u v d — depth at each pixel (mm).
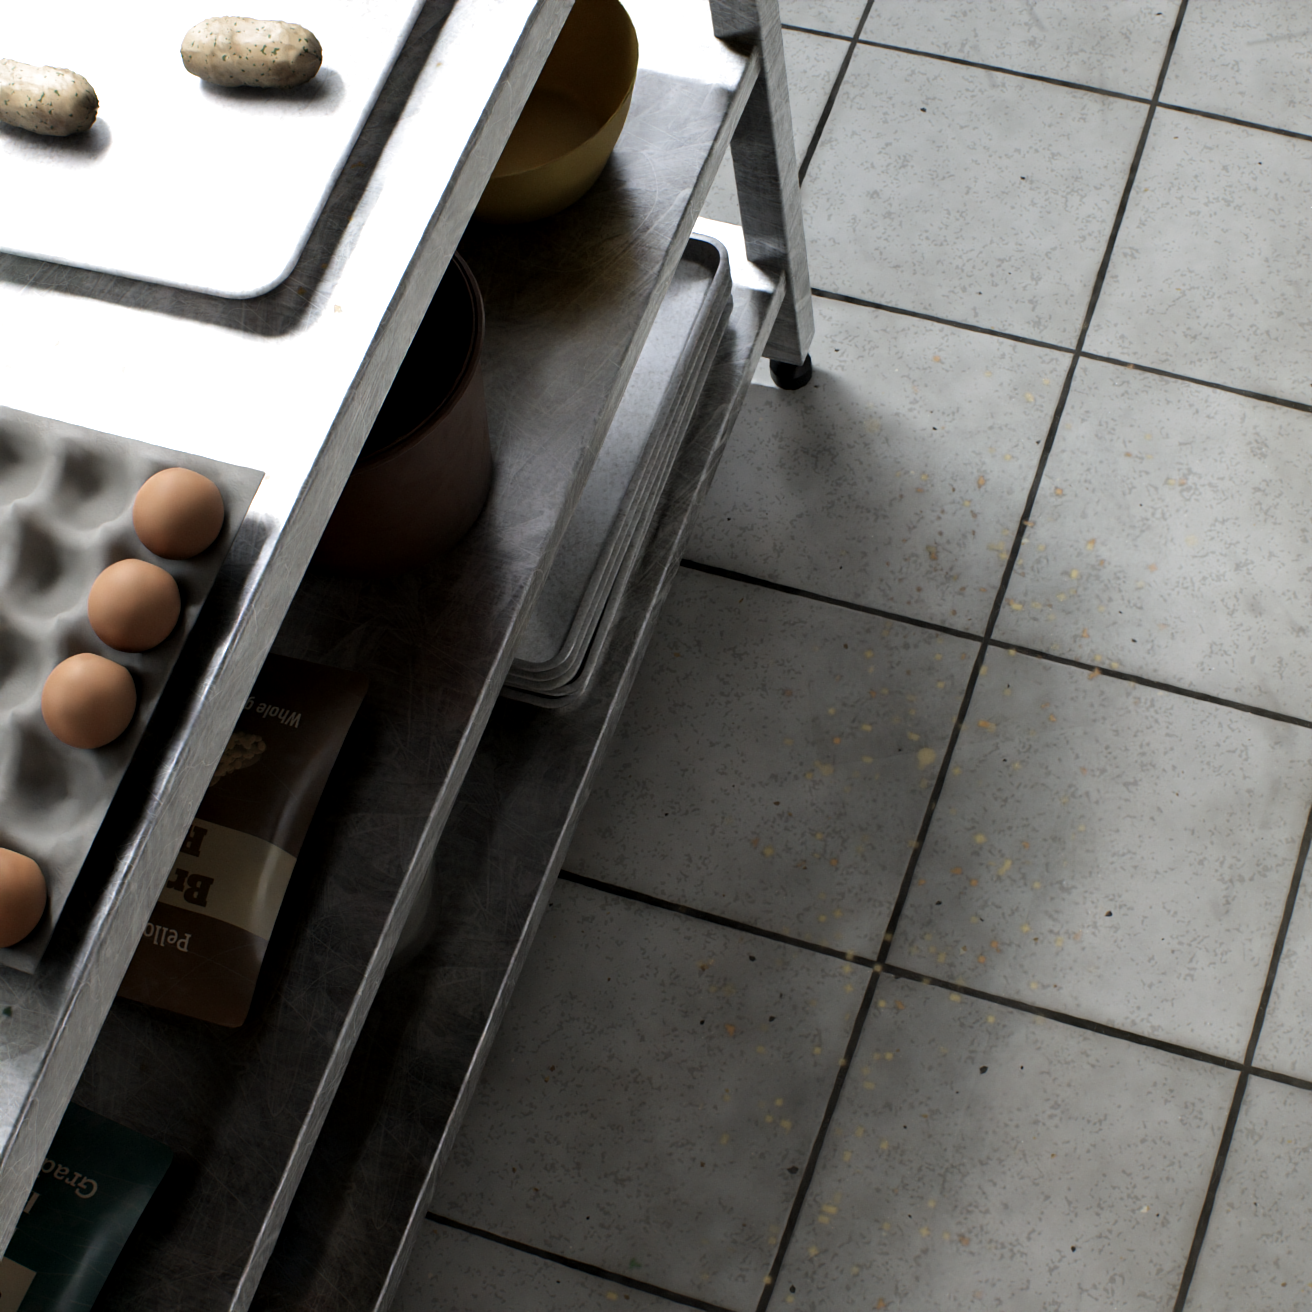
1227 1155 1821
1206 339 2154
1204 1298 1773
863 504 2116
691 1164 1868
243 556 1125
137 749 1085
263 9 1280
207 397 1169
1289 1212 1795
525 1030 1933
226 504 1120
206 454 1154
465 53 1250
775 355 2131
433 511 1531
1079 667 2022
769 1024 1913
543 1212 1864
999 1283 1798
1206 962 1893
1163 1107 1845
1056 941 1916
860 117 2311
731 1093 1891
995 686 2023
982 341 2179
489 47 1250
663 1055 1911
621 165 1722
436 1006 1749
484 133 1233
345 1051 1460
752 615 2079
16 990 1038
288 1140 1422
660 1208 1855
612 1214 1857
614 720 1855
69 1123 1404
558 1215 1861
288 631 1579
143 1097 1444
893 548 2093
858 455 2139
